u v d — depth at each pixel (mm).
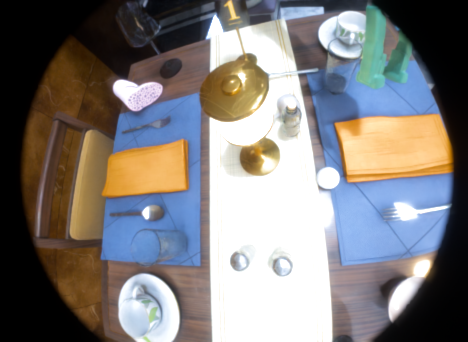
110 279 451
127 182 486
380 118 366
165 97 562
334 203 368
